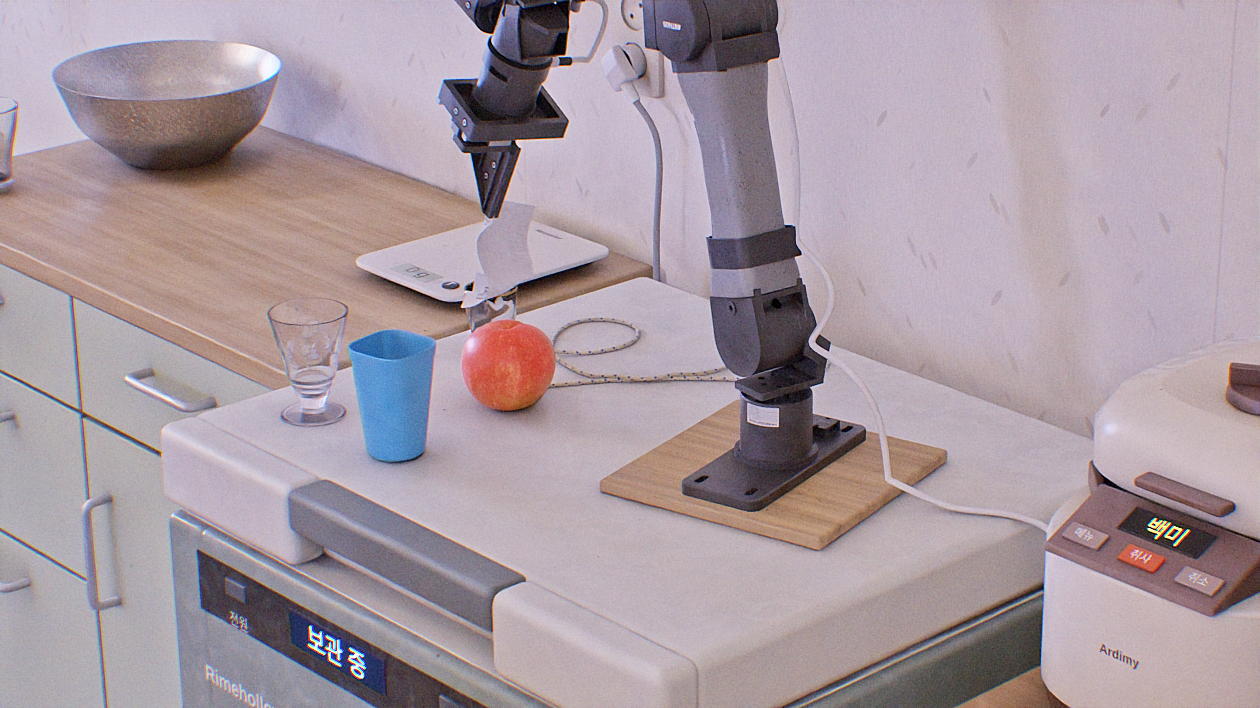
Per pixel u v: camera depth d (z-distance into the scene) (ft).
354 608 7.679
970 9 8.412
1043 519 7.637
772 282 7.611
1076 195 8.288
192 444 8.049
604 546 7.394
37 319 9.857
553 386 8.430
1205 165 7.915
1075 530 6.810
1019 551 7.592
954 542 7.433
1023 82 8.331
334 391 8.395
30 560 10.344
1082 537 6.784
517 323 8.270
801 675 7.076
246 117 10.605
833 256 9.102
